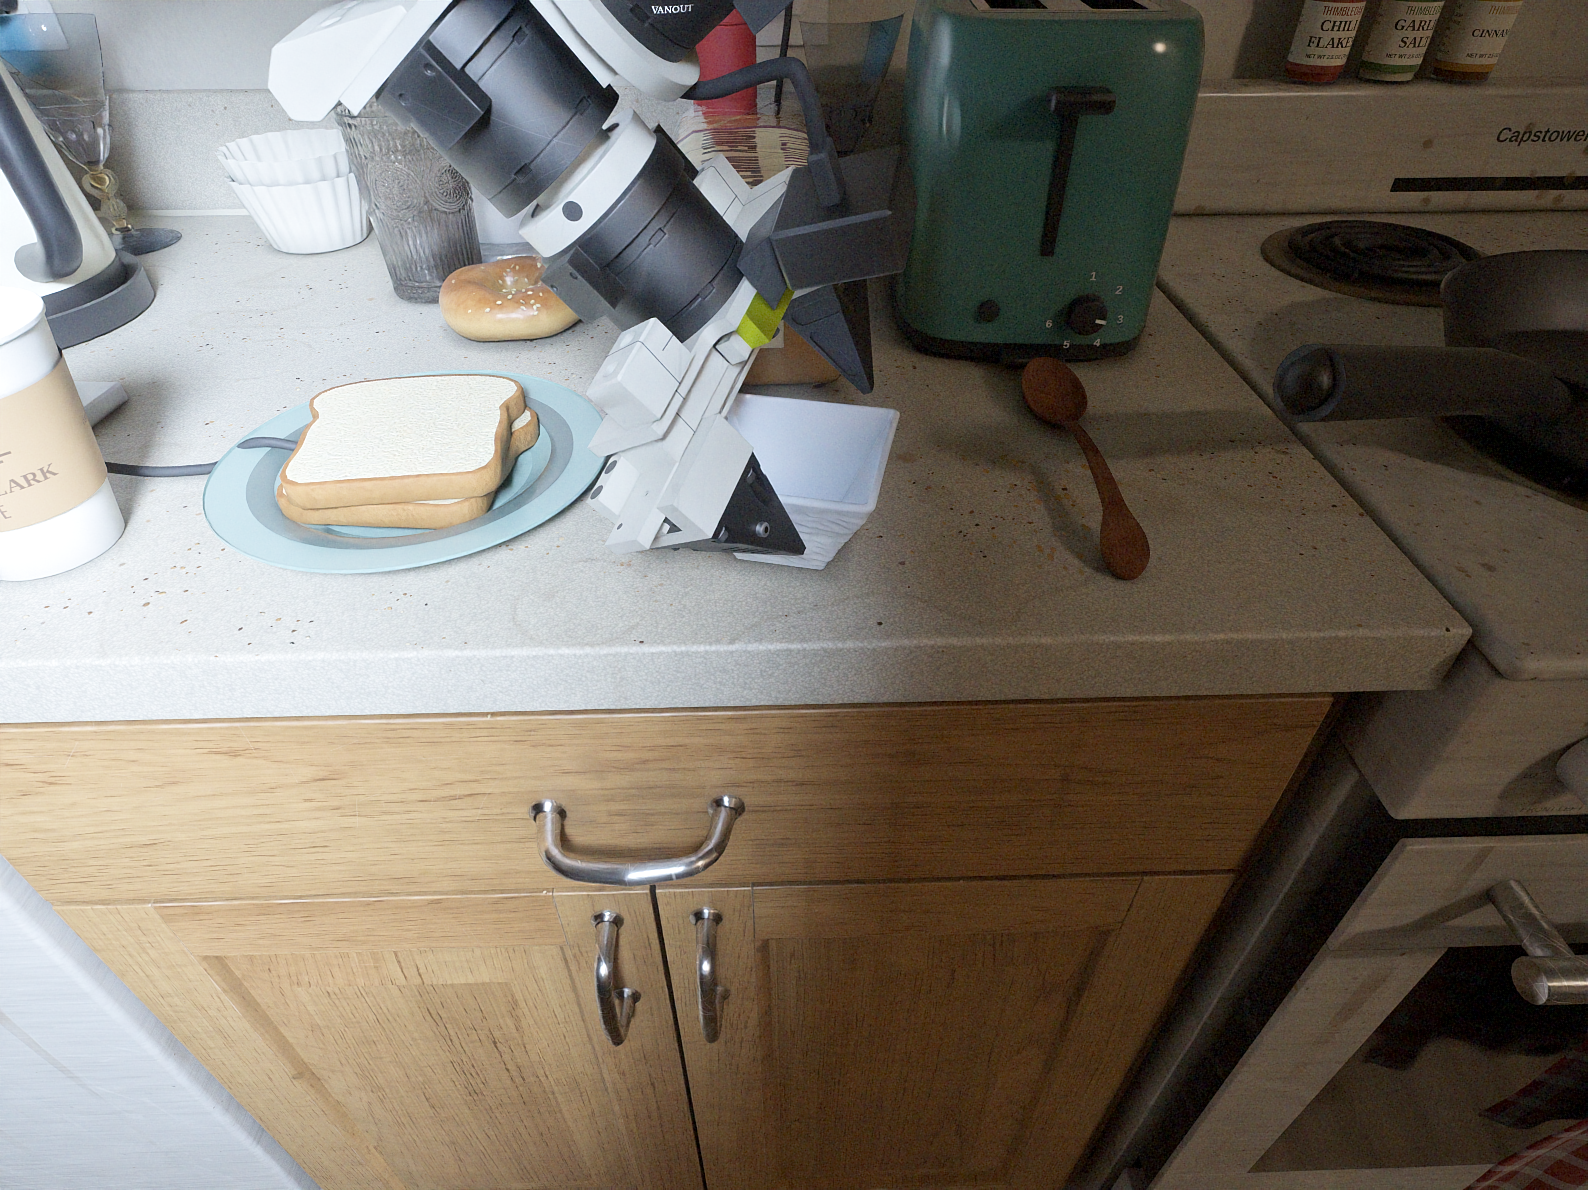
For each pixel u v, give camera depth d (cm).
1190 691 40.8
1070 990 64.8
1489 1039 85.9
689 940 57.3
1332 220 77.5
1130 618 39.5
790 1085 73.3
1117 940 58.9
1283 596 40.7
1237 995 63.7
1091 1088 74.0
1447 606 40.1
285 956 58.5
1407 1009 88.2
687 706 40.4
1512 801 44.7
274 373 58.3
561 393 52.5
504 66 27.0
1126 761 47.2
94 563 42.7
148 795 46.6
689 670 39.0
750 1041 66.7
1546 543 43.7
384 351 60.8
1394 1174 75.8
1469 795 44.3
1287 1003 55.7
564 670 38.8
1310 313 65.5
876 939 59.4
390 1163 82.0
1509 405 40.5
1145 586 41.2
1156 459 49.8
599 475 48.7
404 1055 66.7
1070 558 42.9
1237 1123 67.5
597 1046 66.7
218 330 63.6
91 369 58.8
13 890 54.2
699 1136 78.0
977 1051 69.2
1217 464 49.4
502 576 41.9
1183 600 40.5
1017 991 63.2
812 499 37.2
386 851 50.3
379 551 40.8
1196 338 62.2
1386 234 74.9
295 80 28.0
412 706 39.9
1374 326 63.7
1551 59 81.1
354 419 46.1
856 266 30.1
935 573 42.0
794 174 31.7
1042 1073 73.3
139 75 78.6
